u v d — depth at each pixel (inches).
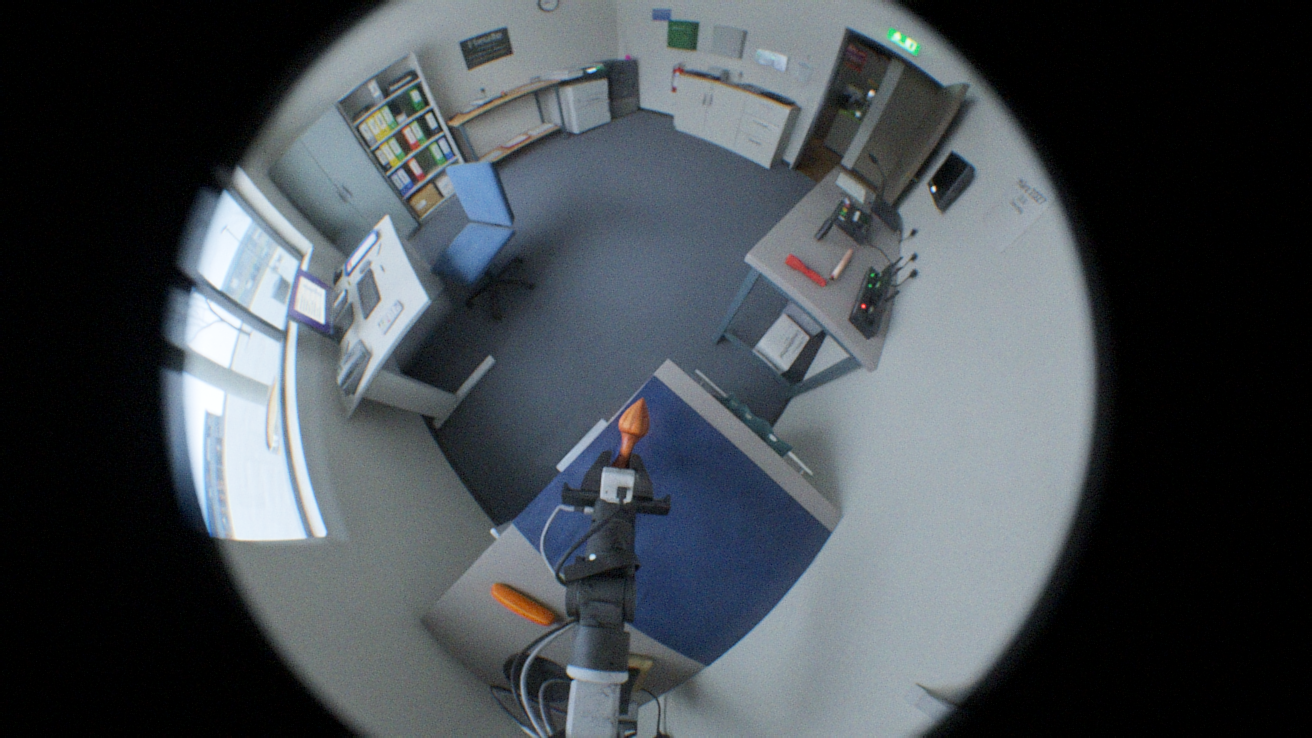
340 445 21.21
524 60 48.84
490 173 34.33
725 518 17.09
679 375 20.21
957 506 6.28
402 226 66.87
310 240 26.95
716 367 57.70
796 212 34.18
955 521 5.83
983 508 4.15
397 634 9.39
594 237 69.02
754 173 82.34
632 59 71.05
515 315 61.82
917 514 9.29
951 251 15.57
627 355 58.51
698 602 15.08
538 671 11.93
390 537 20.07
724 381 56.79
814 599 12.05
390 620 10.20
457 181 36.89
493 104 51.93
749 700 7.06
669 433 18.94
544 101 77.62
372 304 30.48
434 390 45.46
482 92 52.47
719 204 74.20
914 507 9.93
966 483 6.42
